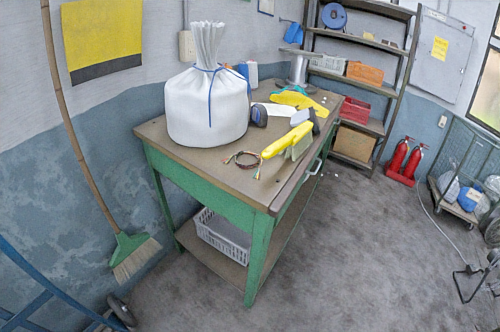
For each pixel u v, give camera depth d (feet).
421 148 4.948
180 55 2.219
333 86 6.562
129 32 1.387
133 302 2.528
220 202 1.633
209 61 1.626
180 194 3.260
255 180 1.401
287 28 4.495
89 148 1.631
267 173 1.475
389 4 3.187
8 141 0.804
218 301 2.811
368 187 5.428
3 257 0.787
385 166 6.227
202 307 2.694
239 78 1.824
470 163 4.012
